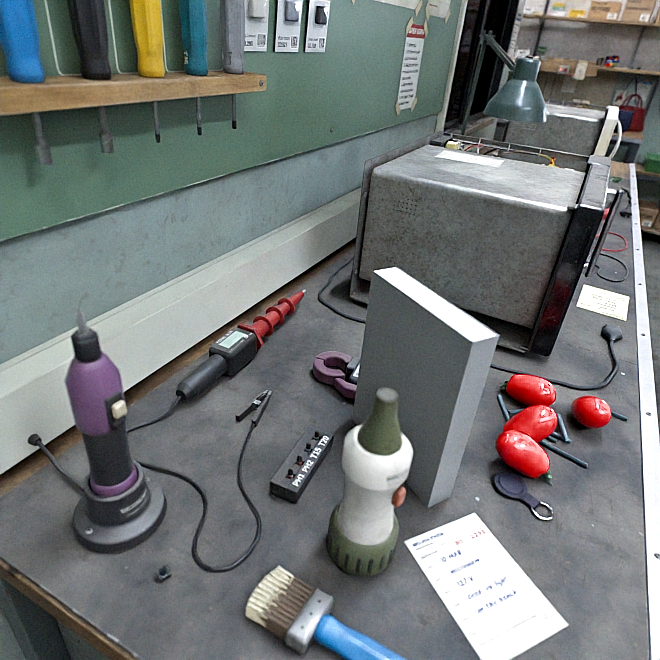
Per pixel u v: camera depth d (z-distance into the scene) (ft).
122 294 2.339
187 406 2.310
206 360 2.417
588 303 3.615
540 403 2.405
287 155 3.146
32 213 1.774
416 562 1.721
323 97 3.322
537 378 2.447
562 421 2.400
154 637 1.445
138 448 2.063
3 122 1.596
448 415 1.702
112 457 1.565
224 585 1.595
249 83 2.304
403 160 3.160
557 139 5.642
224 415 2.278
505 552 1.782
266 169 3.078
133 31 1.834
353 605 1.574
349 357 2.616
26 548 1.647
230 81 2.187
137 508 1.689
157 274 2.507
